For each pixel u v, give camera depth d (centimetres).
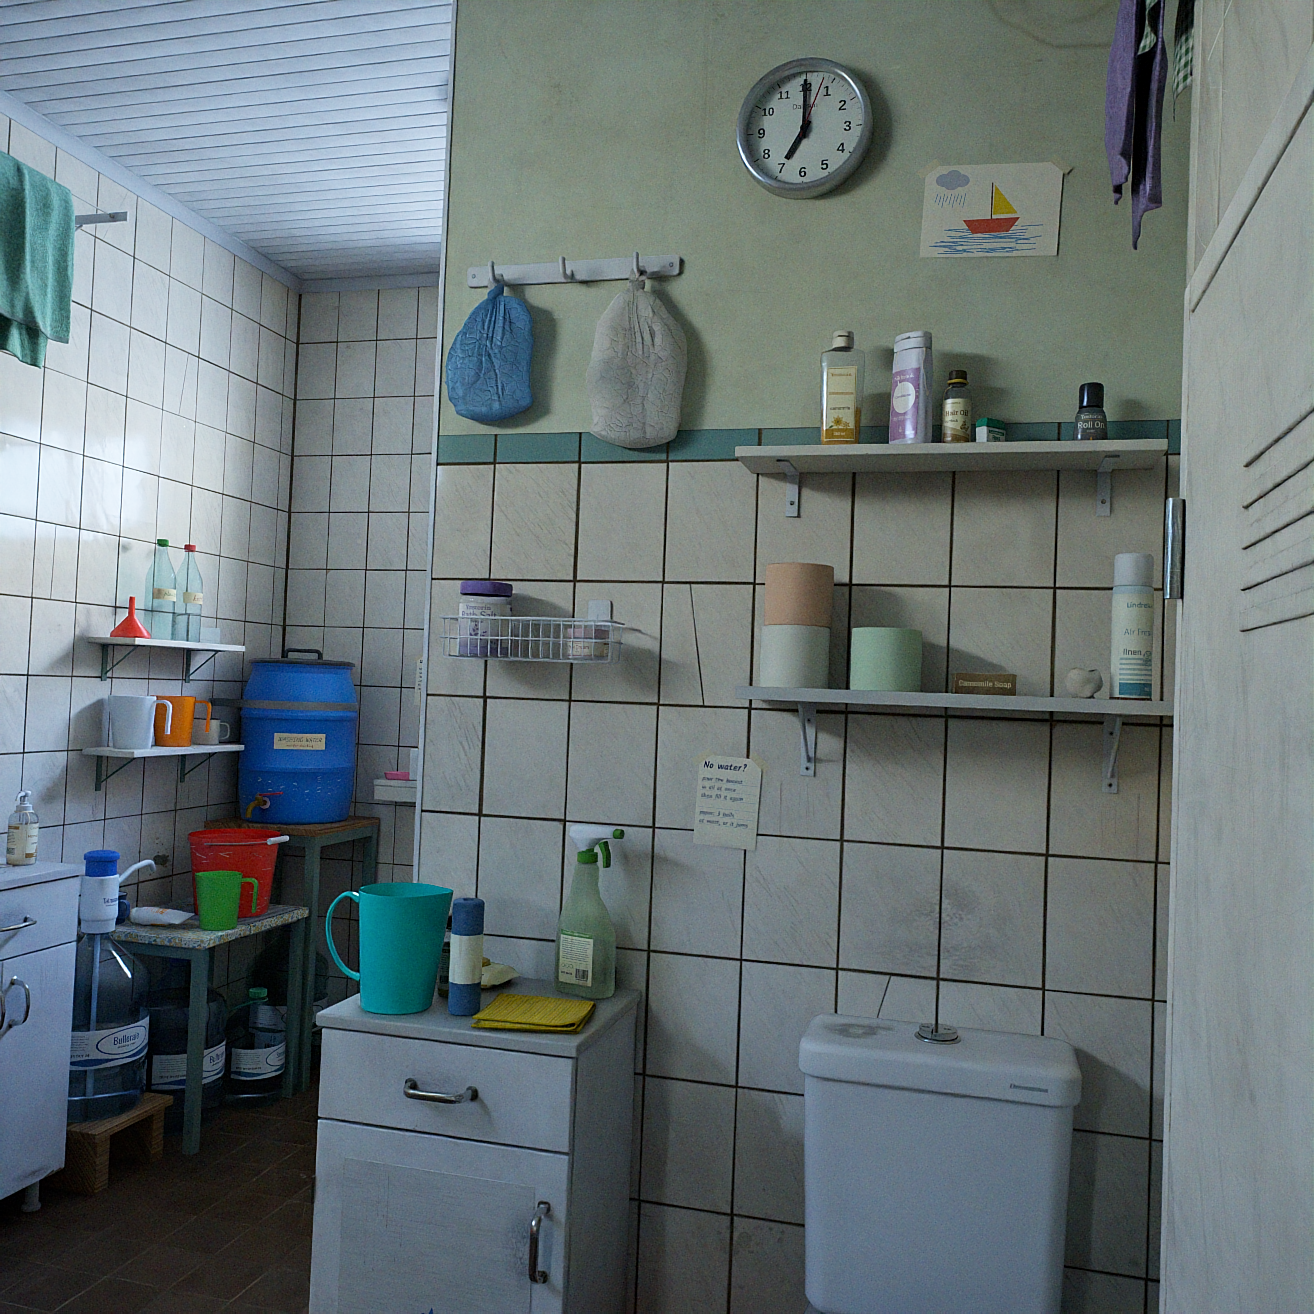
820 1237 168.9
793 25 195.3
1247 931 43.2
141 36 264.6
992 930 181.5
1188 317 59.6
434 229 370.9
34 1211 279.5
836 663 189.3
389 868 408.6
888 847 186.0
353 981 410.6
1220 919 47.8
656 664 197.1
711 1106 191.7
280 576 420.8
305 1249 266.0
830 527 190.4
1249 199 46.5
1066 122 183.4
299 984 363.5
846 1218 167.8
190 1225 275.4
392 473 414.4
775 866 190.5
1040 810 180.3
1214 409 52.2
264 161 326.4
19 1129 269.1
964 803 183.3
